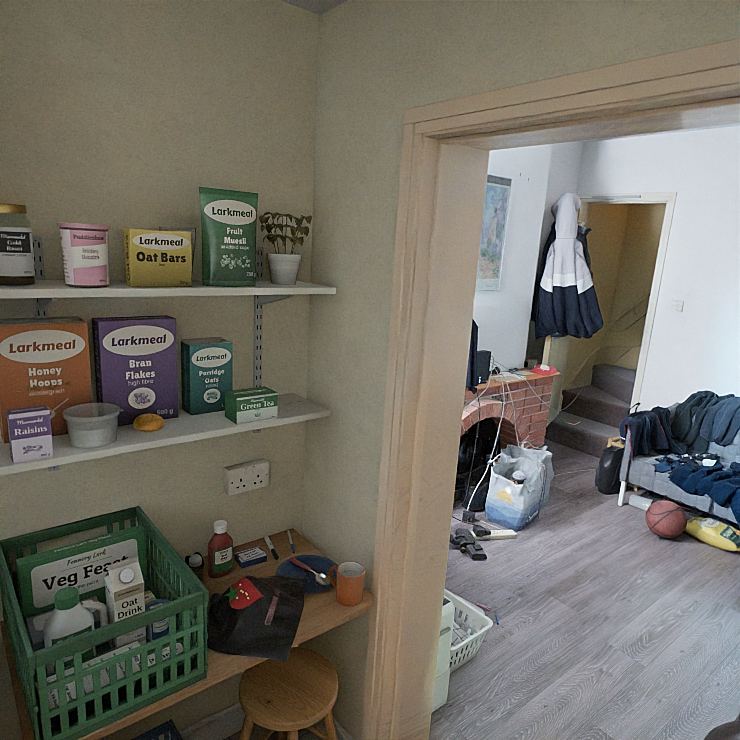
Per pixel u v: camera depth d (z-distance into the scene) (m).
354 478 1.703
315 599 1.583
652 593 2.969
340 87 1.560
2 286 1.124
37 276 1.295
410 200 1.372
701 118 1.006
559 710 2.173
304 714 1.553
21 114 1.219
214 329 1.614
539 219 4.147
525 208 4.015
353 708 1.845
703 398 4.143
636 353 5.597
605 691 2.282
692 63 0.849
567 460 4.800
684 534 3.629
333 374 1.735
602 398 5.270
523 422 4.058
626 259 5.600
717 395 4.126
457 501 3.902
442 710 2.140
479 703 2.183
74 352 1.316
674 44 0.882
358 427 1.659
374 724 1.736
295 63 1.590
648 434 3.893
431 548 1.697
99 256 1.190
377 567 1.626
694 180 4.163
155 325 1.420
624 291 5.649
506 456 3.971
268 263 1.562
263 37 1.515
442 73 1.263
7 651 1.323
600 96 0.973
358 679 1.802
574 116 1.048
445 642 2.059
